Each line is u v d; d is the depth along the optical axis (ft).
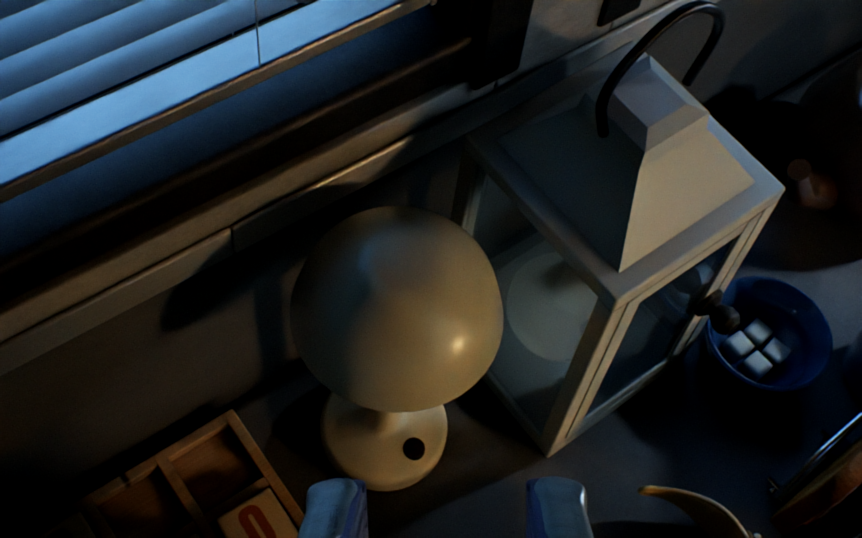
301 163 1.999
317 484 0.851
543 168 2.035
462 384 1.980
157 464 2.397
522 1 2.006
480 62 2.081
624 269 1.968
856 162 2.687
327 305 1.926
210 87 1.793
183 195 1.870
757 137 3.044
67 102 1.623
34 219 1.775
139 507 2.369
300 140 1.954
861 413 2.352
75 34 1.594
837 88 2.720
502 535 2.432
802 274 2.831
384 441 2.440
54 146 1.712
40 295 1.828
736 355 2.638
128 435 2.383
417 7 1.950
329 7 1.897
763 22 2.750
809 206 2.705
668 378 2.654
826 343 2.586
